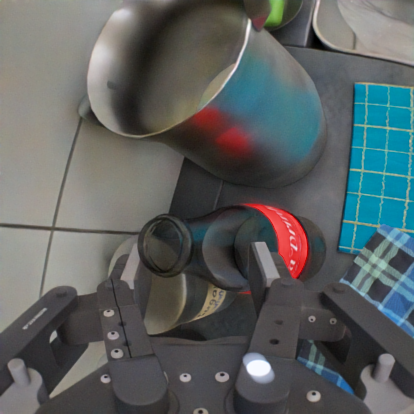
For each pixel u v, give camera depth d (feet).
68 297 0.374
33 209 0.805
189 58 0.891
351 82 0.989
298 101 0.726
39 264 0.860
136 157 1.069
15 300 0.813
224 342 0.316
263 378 0.229
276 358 0.251
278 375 0.231
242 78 0.525
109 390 0.248
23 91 0.689
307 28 1.074
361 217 0.936
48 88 0.742
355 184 0.954
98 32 0.803
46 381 0.314
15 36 0.620
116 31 0.685
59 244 0.904
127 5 0.653
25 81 0.684
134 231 1.157
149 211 1.194
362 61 0.971
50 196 0.840
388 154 0.908
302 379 0.258
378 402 0.240
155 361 0.249
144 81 0.801
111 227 1.061
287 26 1.112
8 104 0.667
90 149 0.910
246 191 1.145
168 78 0.882
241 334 1.104
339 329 0.378
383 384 0.260
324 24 1.128
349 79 0.992
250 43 0.501
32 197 0.794
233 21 0.746
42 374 0.309
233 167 0.794
